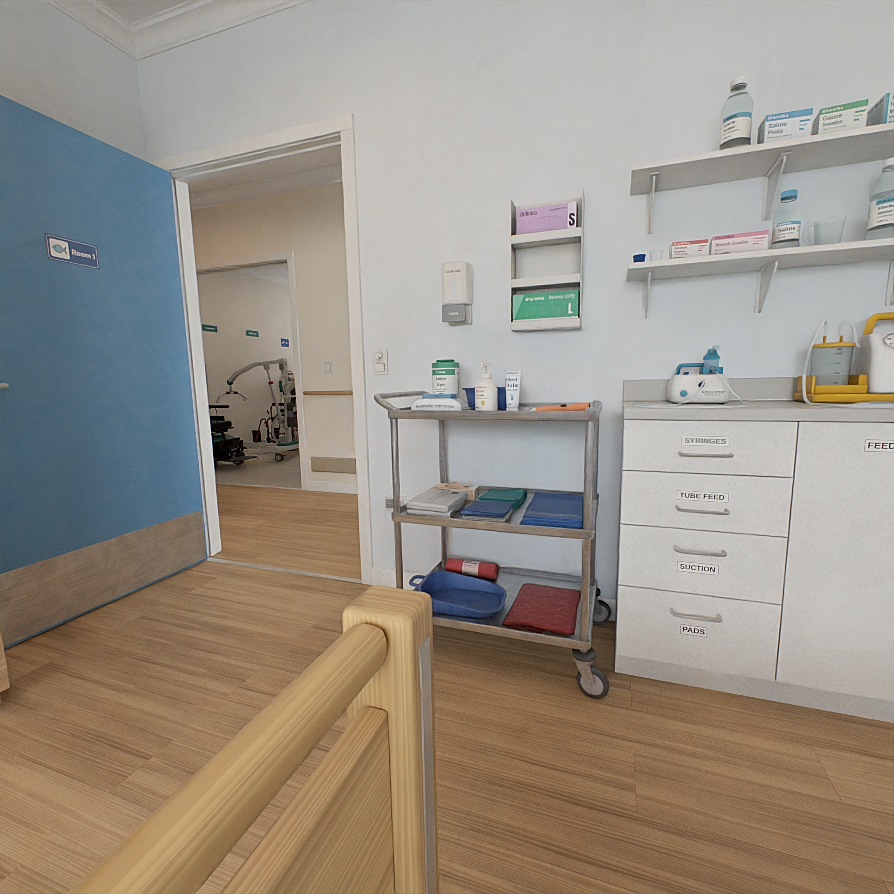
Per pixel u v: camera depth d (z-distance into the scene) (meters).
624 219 1.704
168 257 2.356
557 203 1.770
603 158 1.699
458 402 1.548
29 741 1.316
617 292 1.746
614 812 1.069
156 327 2.307
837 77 1.449
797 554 1.293
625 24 1.618
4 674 1.413
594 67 1.668
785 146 1.343
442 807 1.090
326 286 3.976
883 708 1.329
